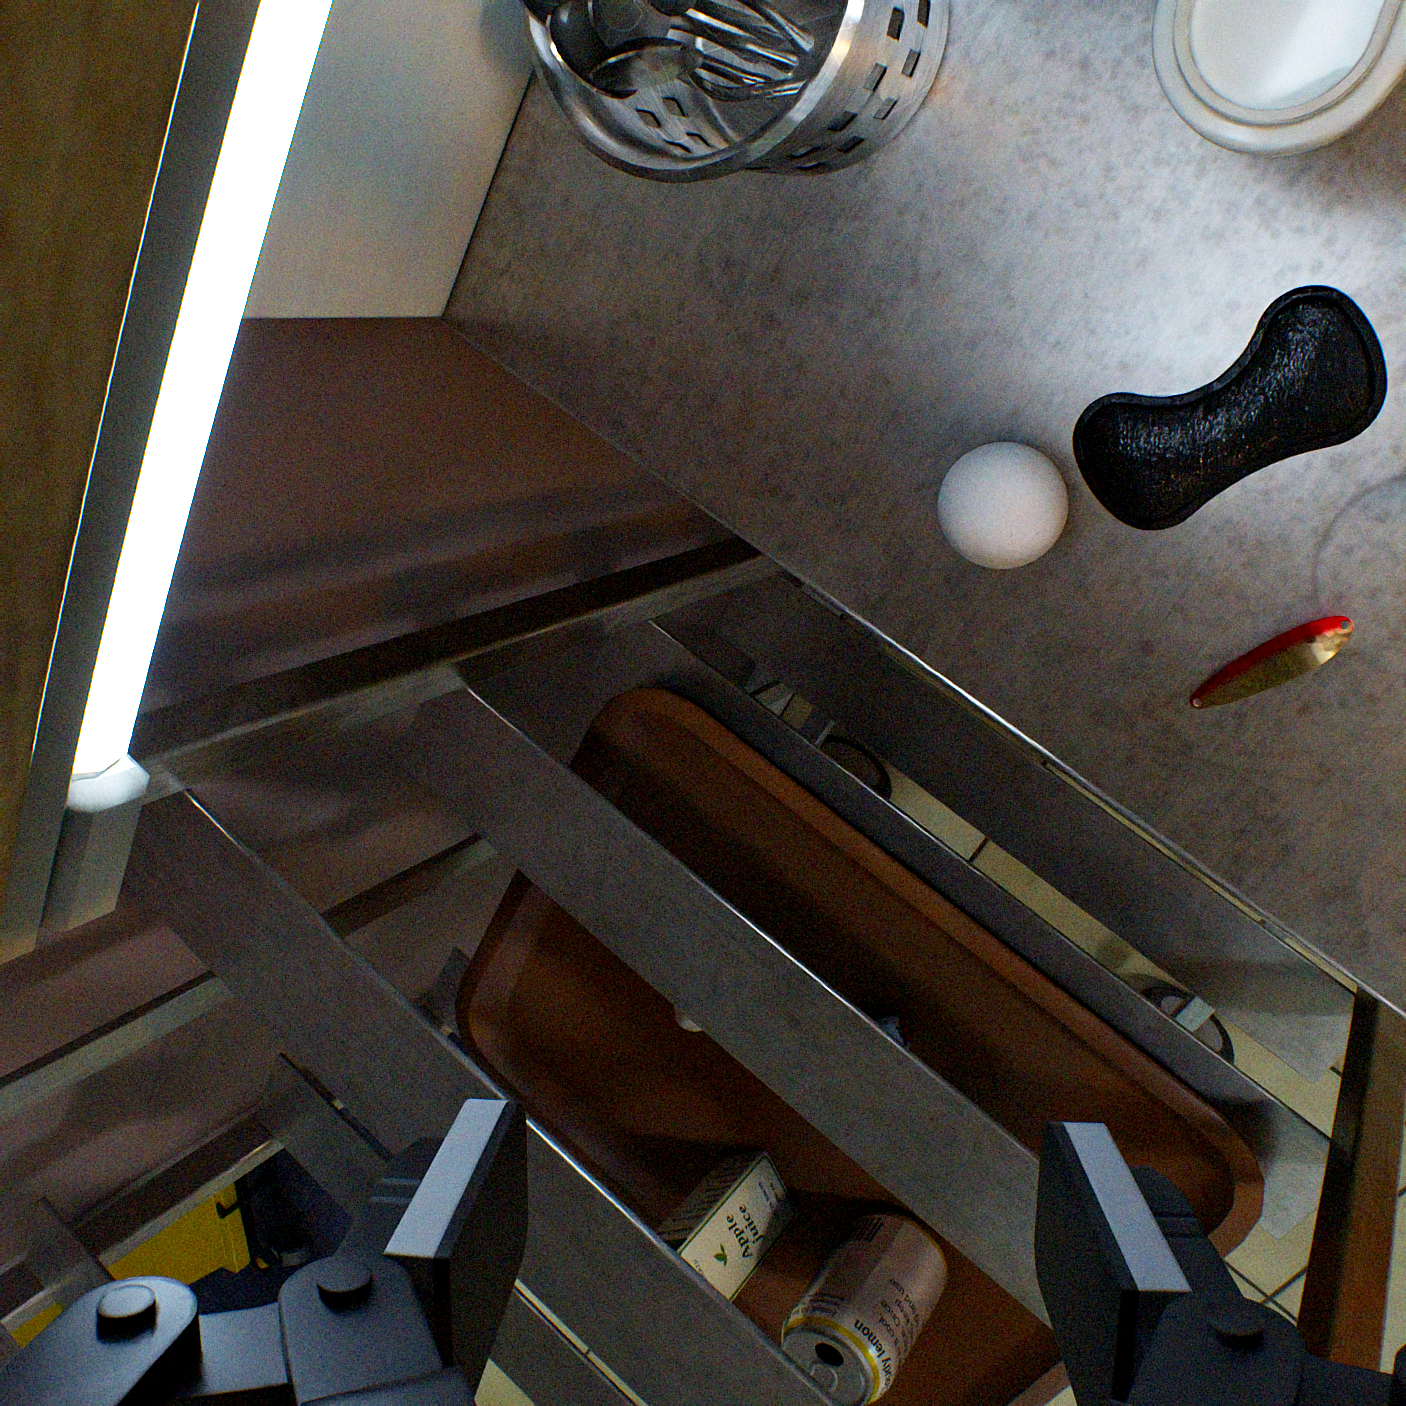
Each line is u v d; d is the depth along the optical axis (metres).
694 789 0.753
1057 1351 0.705
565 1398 0.713
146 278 0.118
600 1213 0.412
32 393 0.108
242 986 0.485
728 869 0.755
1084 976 0.657
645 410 0.505
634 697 0.736
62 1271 0.644
